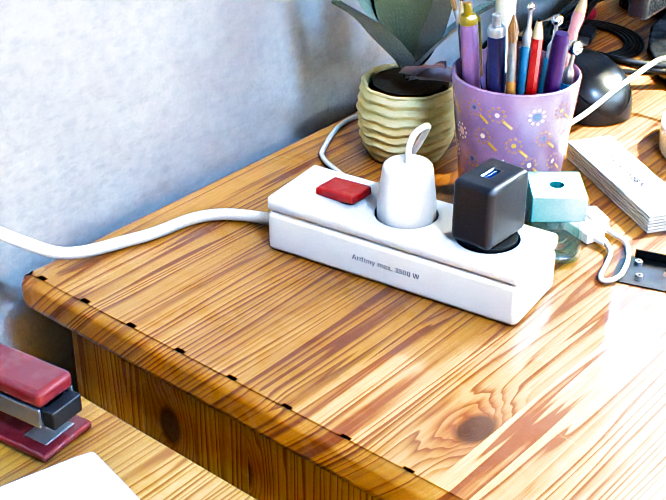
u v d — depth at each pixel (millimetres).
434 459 663
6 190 856
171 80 940
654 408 700
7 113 835
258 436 752
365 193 820
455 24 921
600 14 1225
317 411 697
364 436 679
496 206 749
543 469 656
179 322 771
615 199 899
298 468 739
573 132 1000
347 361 737
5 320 892
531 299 776
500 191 747
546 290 795
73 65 865
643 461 662
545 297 796
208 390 731
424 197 786
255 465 765
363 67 1113
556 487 645
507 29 868
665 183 927
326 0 1046
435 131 927
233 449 774
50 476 613
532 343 753
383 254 795
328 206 815
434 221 802
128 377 819
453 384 719
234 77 991
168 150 962
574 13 852
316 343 753
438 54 1195
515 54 800
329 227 809
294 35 1029
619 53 1134
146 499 666
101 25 872
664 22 1176
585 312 782
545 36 1113
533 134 837
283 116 1052
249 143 1030
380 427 686
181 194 989
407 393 711
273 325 769
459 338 757
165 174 968
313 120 1084
